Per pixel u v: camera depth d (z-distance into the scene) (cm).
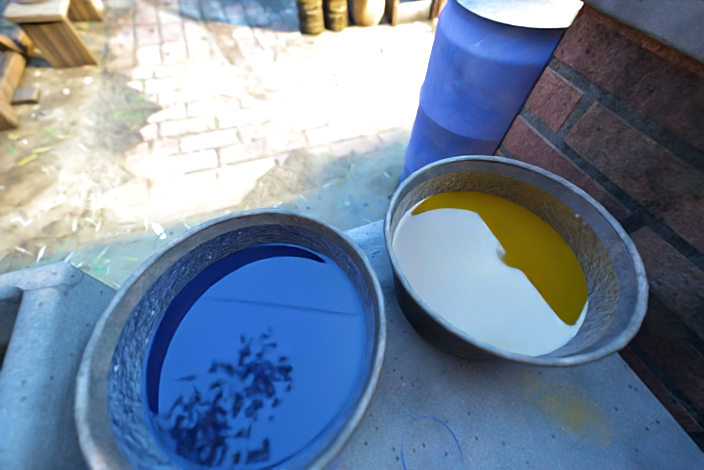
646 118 41.7
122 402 29.9
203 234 37.2
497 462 38.3
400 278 33.0
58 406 31.8
